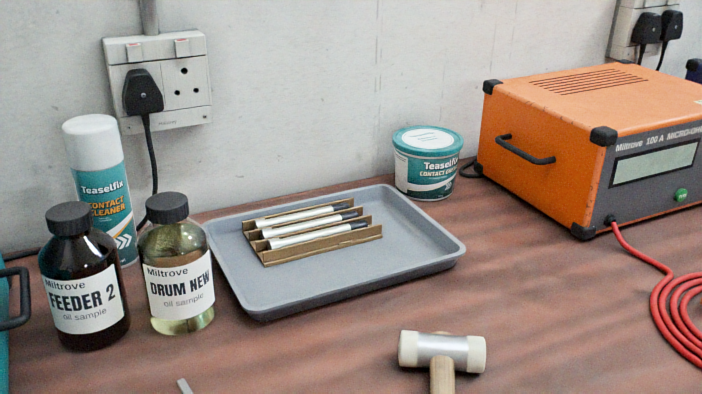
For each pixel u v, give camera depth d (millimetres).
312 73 951
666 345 699
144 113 795
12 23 747
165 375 651
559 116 879
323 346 693
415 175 982
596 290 791
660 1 1157
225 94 904
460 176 1088
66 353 680
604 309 756
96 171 757
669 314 748
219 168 951
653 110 896
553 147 902
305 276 807
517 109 956
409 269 778
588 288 794
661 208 939
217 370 658
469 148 1160
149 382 642
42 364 664
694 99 942
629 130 831
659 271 830
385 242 883
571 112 886
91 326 665
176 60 811
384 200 987
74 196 870
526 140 952
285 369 660
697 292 779
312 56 939
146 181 908
